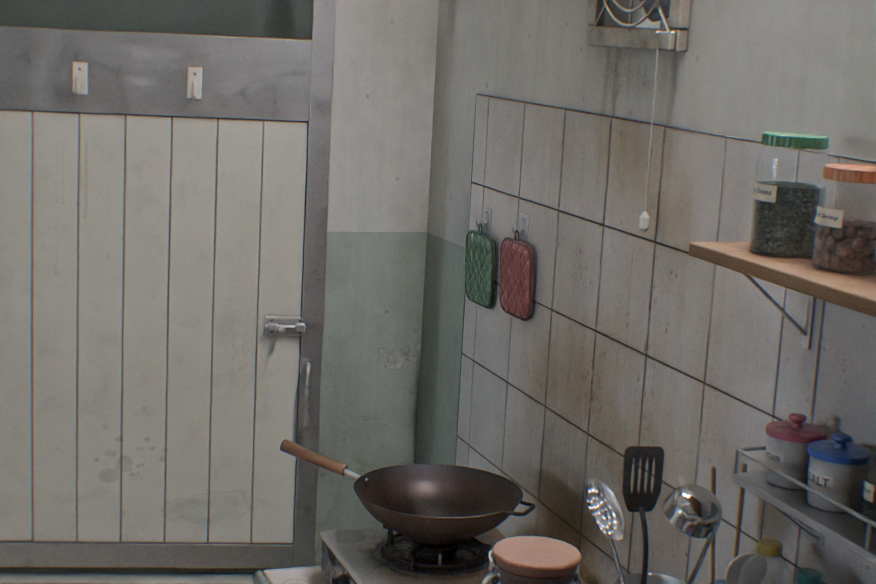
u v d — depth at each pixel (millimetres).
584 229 2748
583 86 2760
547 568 1787
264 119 3225
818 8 2040
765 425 2172
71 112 3173
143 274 3260
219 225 3263
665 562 2467
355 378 3617
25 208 3198
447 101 3456
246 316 3310
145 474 3349
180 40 3167
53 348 3265
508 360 3107
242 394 3343
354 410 3632
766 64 2168
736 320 2245
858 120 1958
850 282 1726
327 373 3589
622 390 2610
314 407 3365
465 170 3351
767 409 2166
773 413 2153
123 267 3255
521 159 3027
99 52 3149
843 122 1990
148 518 3369
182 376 3317
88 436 3314
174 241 3256
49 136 3175
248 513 3399
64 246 3225
